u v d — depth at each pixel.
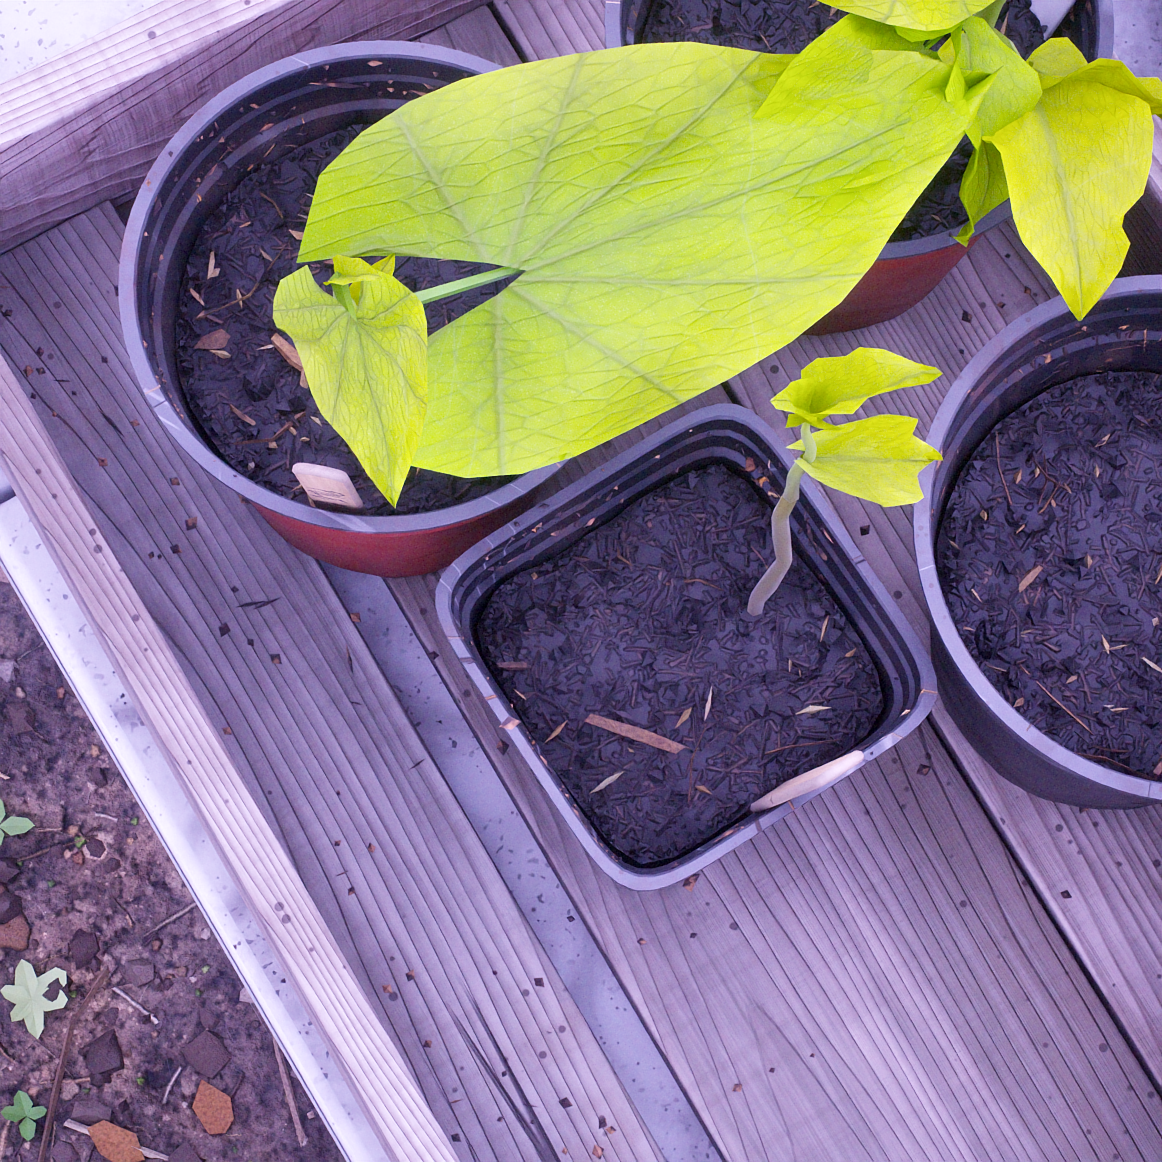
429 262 0.675
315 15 0.713
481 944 0.701
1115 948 0.705
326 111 0.672
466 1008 0.698
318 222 0.583
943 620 0.631
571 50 0.753
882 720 0.662
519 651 0.657
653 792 0.654
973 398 0.652
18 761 1.481
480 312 0.597
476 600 0.660
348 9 0.720
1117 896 0.708
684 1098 0.715
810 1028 0.699
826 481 0.567
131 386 0.729
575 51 0.753
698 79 0.592
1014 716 0.627
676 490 0.668
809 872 0.707
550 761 0.661
